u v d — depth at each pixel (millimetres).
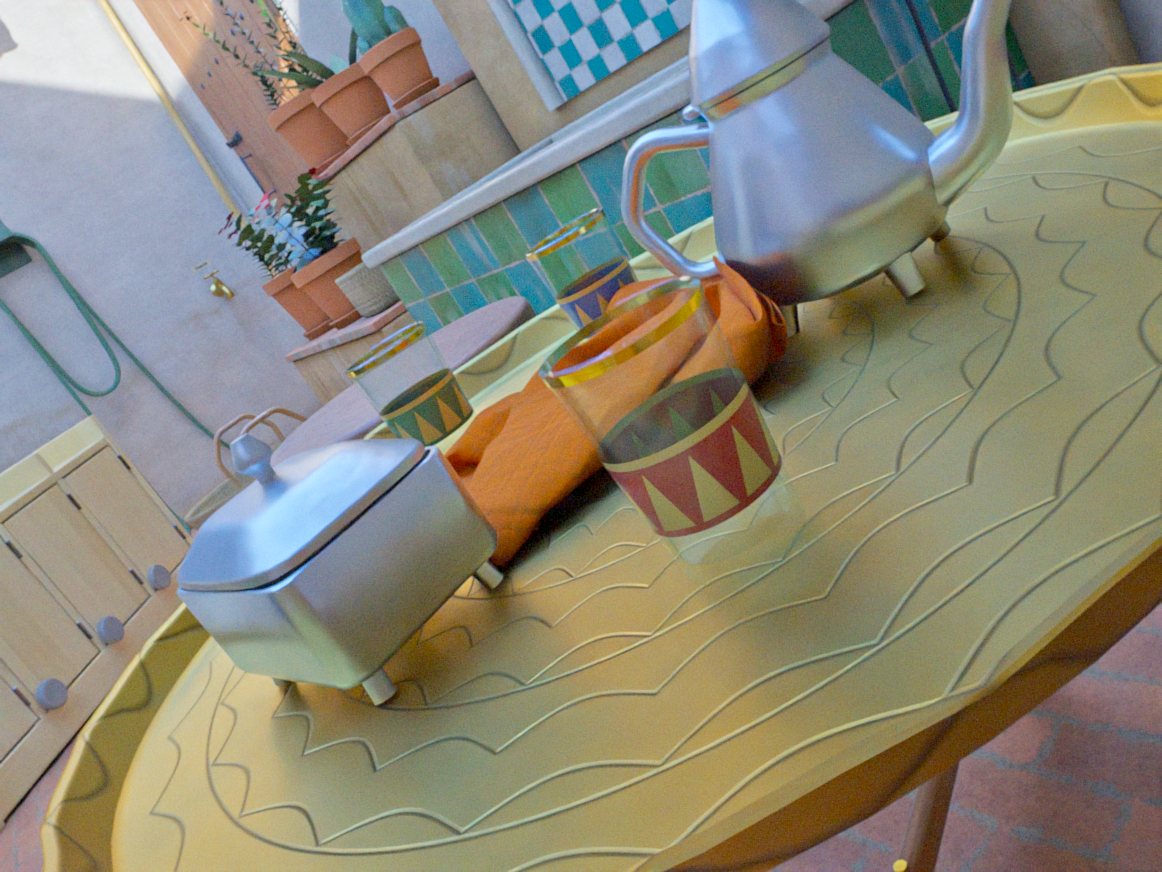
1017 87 1105
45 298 3196
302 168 2994
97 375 3278
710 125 437
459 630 376
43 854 338
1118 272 334
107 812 392
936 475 285
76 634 2117
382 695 352
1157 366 271
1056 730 686
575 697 288
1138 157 418
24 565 2077
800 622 259
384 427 700
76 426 2493
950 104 1031
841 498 304
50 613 2079
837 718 219
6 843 1664
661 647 286
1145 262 329
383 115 2135
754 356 408
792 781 176
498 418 551
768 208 413
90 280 3273
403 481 361
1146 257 332
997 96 384
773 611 270
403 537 357
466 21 1883
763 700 239
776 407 397
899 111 414
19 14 3169
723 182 432
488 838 251
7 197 3141
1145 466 236
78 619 2142
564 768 260
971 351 343
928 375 346
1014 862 615
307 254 2106
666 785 231
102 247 3295
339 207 2321
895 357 375
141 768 433
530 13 1728
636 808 230
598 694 282
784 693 237
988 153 397
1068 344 309
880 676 223
